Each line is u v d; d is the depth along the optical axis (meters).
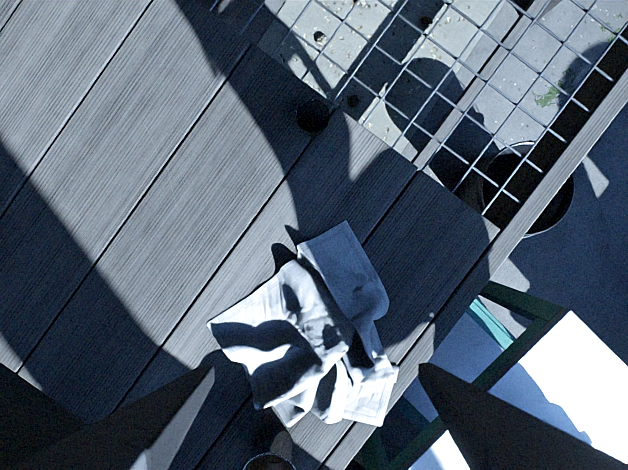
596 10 1.344
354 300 0.509
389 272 0.537
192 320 0.542
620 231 1.382
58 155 0.531
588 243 1.384
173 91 0.526
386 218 0.534
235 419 0.549
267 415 0.548
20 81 0.526
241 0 1.157
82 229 0.536
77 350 0.544
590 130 0.527
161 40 0.523
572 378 0.578
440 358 1.081
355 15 1.344
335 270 0.529
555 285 1.392
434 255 0.536
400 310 0.540
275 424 0.549
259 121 0.528
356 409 0.546
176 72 0.525
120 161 0.531
